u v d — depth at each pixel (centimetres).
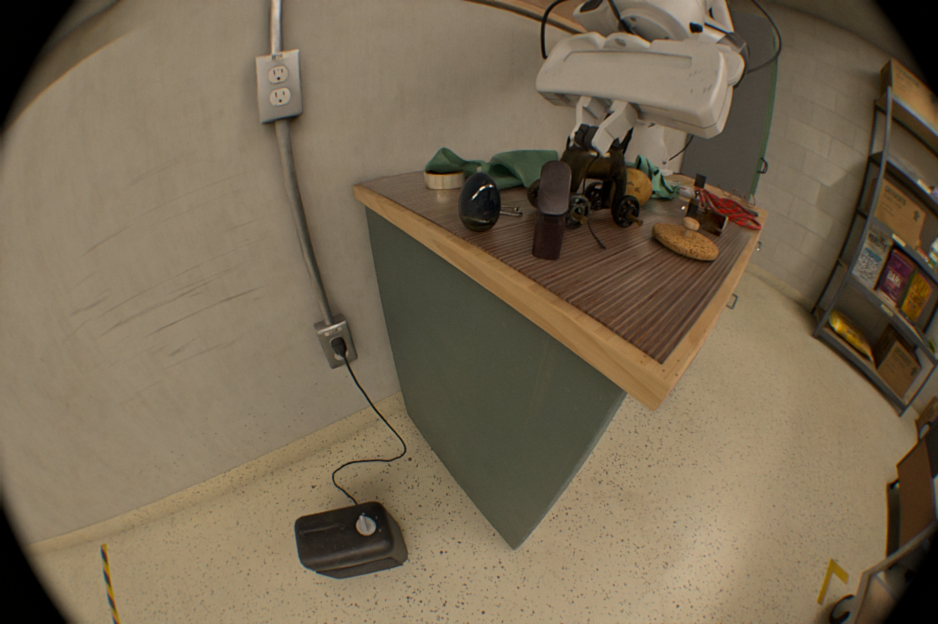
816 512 47.9
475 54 51.3
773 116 123.7
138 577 28.2
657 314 20.7
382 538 48.3
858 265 90.7
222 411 56.5
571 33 59.3
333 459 82.4
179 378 45.8
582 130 21.4
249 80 30.9
